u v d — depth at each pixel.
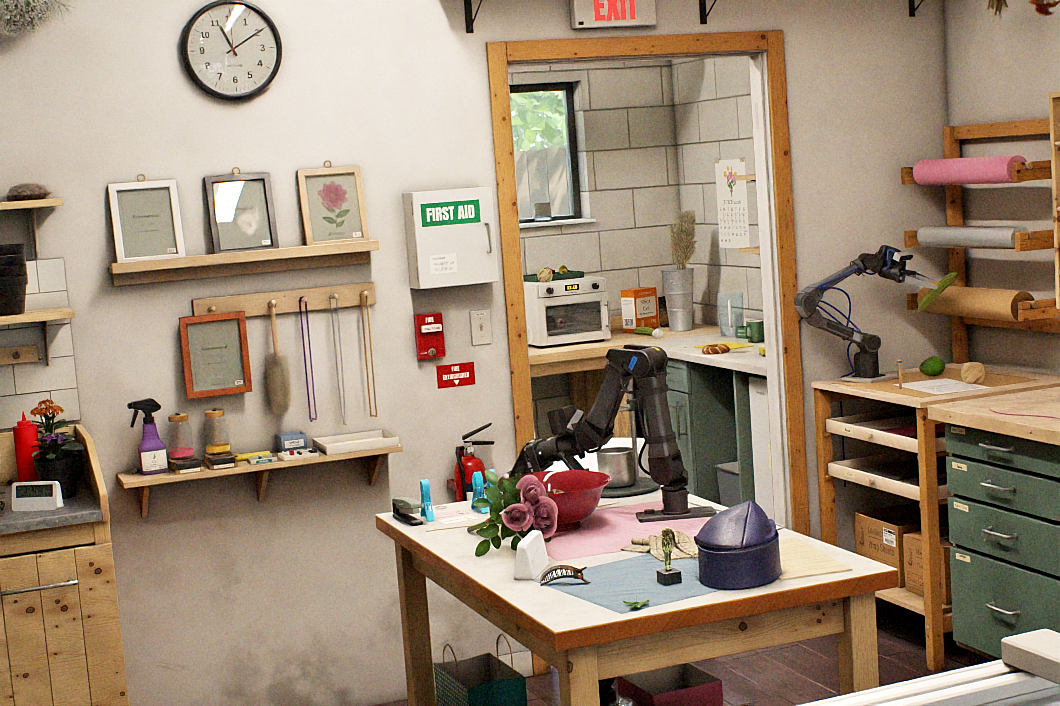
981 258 5.848
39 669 4.302
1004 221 5.699
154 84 4.896
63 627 4.316
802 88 5.708
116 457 4.949
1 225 4.769
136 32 4.864
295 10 5.033
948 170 5.561
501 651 5.469
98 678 4.362
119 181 4.883
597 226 7.961
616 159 7.967
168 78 4.910
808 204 5.756
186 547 5.051
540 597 3.203
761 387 6.408
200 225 4.983
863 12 5.772
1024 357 5.677
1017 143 5.583
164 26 4.892
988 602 4.952
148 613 5.024
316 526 5.198
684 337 7.479
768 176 5.715
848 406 5.887
